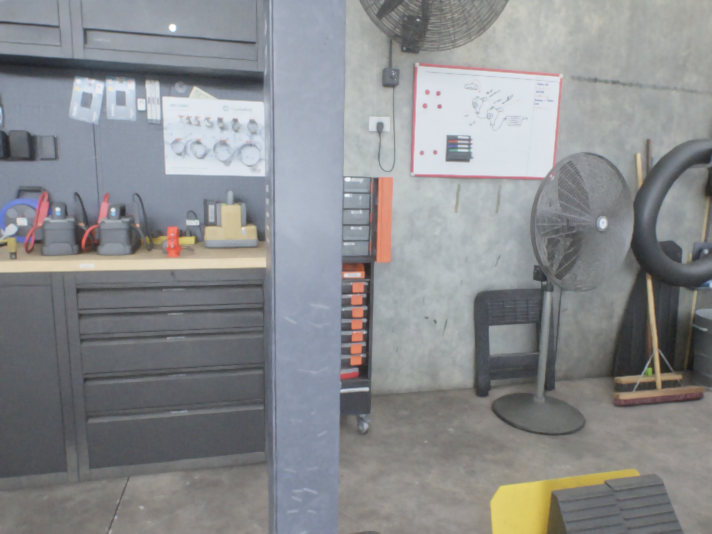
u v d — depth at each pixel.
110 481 2.075
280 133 0.922
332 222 0.972
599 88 2.970
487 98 2.806
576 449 2.405
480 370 2.969
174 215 2.516
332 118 0.939
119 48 2.127
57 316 1.942
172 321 2.046
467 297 3.002
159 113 2.410
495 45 2.780
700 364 3.184
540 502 1.511
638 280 3.242
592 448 2.417
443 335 3.008
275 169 0.931
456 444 2.428
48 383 1.976
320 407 1.031
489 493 2.048
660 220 3.226
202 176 2.515
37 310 1.923
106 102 2.362
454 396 2.977
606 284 3.214
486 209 2.934
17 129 2.297
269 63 0.900
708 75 3.127
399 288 2.892
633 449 2.416
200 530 1.797
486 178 2.901
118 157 2.413
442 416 2.718
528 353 3.041
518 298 3.025
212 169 2.513
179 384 2.095
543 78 2.863
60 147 2.349
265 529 1.809
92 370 2.006
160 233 2.515
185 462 2.158
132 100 2.384
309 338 1.001
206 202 2.283
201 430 2.150
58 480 2.048
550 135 2.933
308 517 1.067
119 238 2.059
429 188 2.832
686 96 3.116
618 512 1.396
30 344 1.937
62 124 2.335
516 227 2.998
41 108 2.305
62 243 2.022
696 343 3.214
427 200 2.841
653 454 2.374
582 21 2.874
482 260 2.983
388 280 2.868
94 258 1.969
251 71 2.272
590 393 3.061
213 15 2.188
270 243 0.975
